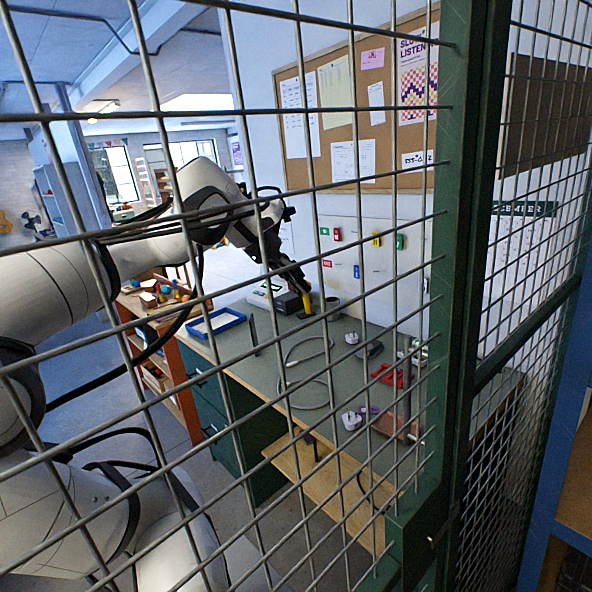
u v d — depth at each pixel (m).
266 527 1.665
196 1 0.172
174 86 4.209
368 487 1.444
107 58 2.841
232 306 1.893
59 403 0.403
